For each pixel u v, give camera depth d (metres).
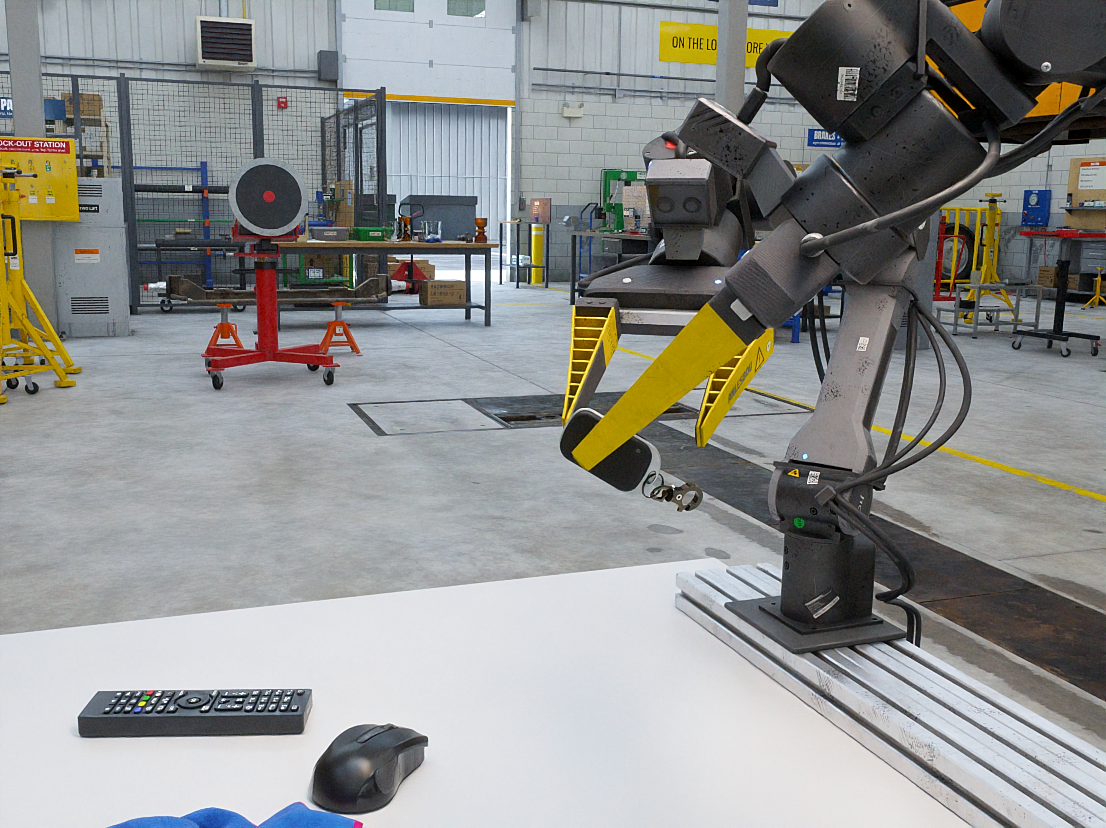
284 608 1.212
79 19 14.876
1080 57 0.491
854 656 1.003
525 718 0.959
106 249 9.483
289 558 3.642
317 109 16.131
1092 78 0.512
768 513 4.284
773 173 0.551
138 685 1.012
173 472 4.781
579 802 0.825
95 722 0.908
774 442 5.611
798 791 0.845
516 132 17.099
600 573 1.346
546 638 1.139
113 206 9.440
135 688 1.006
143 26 15.155
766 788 0.849
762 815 0.811
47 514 4.108
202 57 14.696
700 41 17.963
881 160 0.521
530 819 0.801
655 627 1.174
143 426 5.755
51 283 9.151
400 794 0.832
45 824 0.784
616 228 12.659
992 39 0.518
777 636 1.032
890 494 4.604
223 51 14.770
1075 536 4.040
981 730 0.876
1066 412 6.614
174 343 9.190
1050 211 16.283
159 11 15.209
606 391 7.108
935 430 5.993
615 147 17.801
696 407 6.583
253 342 9.343
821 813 0.815
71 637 1.121
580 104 17.346
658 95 17.847
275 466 4.921
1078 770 0.803
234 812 0.766
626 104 17.732
